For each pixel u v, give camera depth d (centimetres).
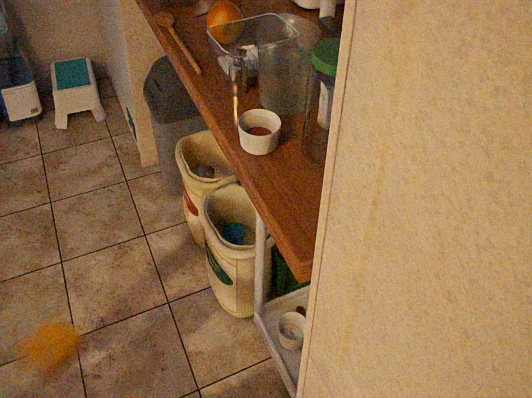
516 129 36.6
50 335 171.3
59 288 185.2
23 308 178.7
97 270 191.4
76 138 248.5
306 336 83.8
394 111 49.0
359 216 59.0
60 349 167.7
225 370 164.0
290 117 100.3
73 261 194.2
